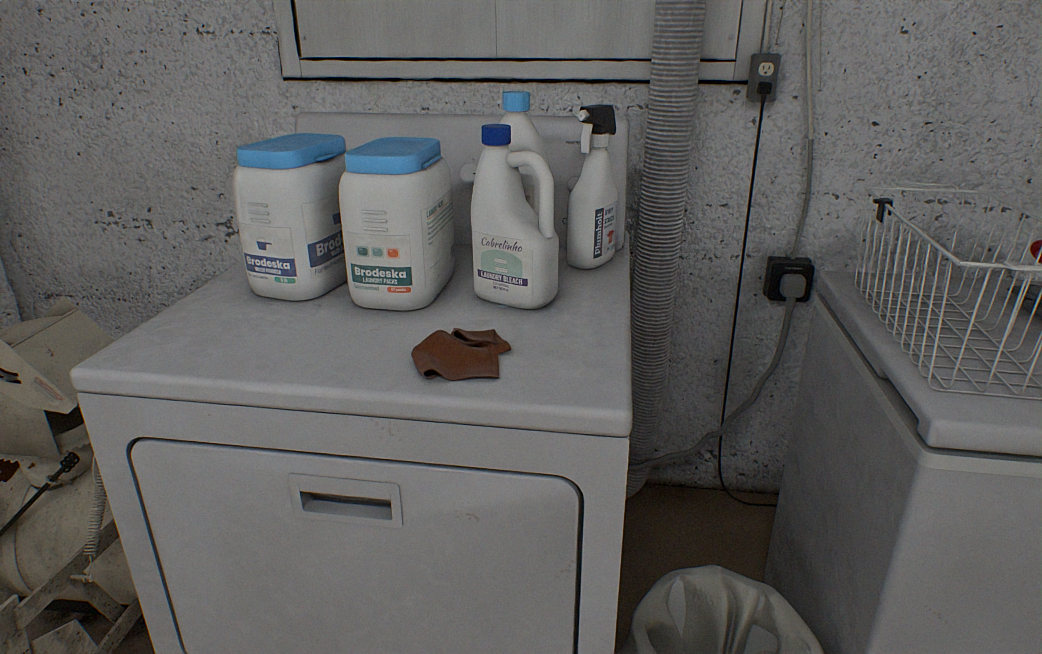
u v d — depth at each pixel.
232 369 0.800
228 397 0.778
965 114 1.504
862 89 1.512
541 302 0.951
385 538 0.833
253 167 0.934
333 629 0.913
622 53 1.532
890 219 1.612
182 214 1.865
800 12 1.469
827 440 1.222
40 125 1.815
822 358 1.277
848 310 1.148
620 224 1.213
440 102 1.651
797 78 1.523
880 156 1.566
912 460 0.880
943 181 1.571
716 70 1.527
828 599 1.170
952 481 0.856
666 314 1.594
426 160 0.936
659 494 1.962
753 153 1.601
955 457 0.841
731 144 1.600
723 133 1.594
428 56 1.592
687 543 1.778
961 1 1.418
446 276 1.028
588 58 1.554
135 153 1.812
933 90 1.493
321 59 1.634
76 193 1.883
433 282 0.961
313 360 0.820
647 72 1.548
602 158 1.072
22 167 1.876
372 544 0.840
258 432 0.800
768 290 1.663
